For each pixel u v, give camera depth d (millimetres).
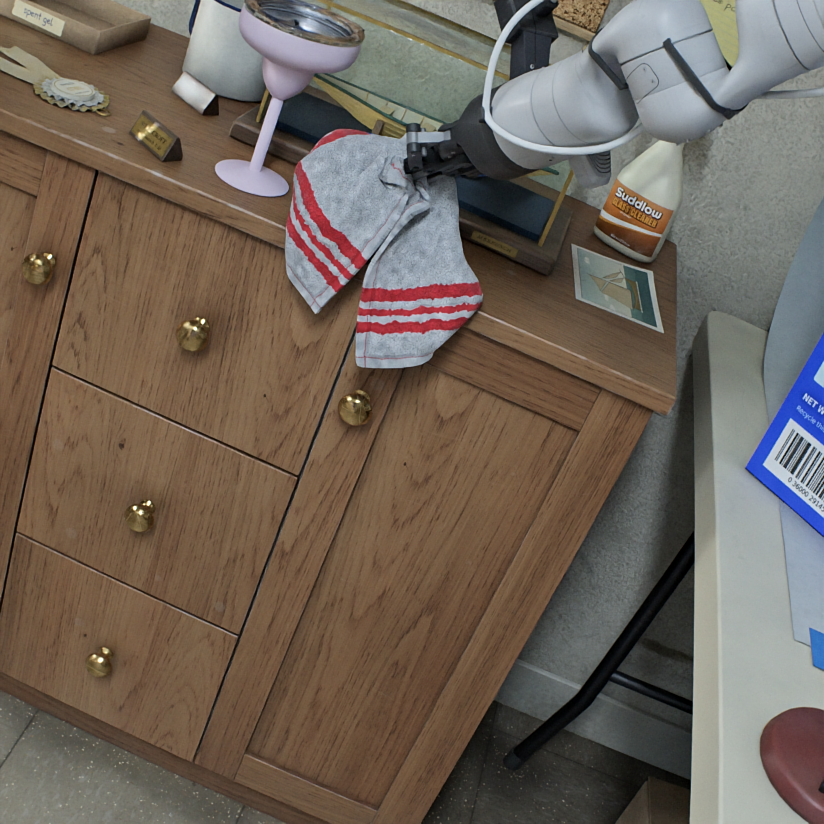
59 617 1412
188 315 1186
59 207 1161
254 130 1236
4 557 1388
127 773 1512
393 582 1289
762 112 1401
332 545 1284
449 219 1081
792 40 717
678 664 1790
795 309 1426
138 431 1262
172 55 1411
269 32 1045
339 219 1072
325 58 1060
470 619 1290
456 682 1324
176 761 1529
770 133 1410
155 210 1141
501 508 1219
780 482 1117
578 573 1753
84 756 1508
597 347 1132
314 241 1085
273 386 1202
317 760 1437
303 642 1355
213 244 1145
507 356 1133
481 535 1239
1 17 1330
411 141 979
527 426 1171
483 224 1230
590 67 823
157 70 1348
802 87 1376
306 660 1366
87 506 1324
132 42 1398
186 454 1262
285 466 1242
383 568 1284
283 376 1194
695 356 1429
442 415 1185
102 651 1415
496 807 1691
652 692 1605
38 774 1456
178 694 1426
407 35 1172
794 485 1106
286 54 1051
